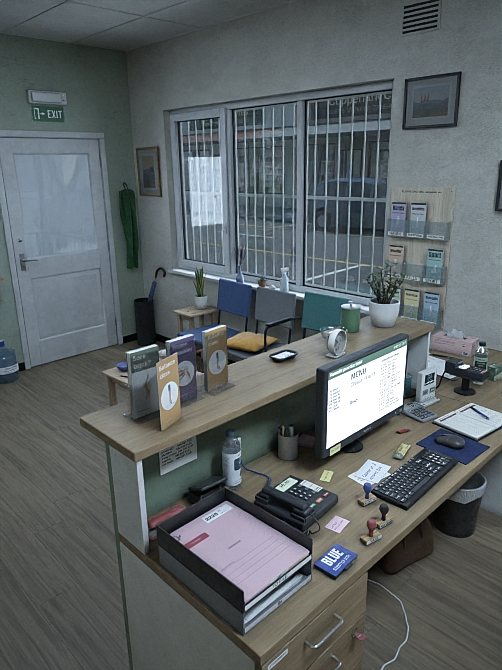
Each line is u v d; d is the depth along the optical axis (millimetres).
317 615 1364
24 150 4651
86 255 5252
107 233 5359
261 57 3944
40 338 5106
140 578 1599
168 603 1499
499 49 2798
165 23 4154
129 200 5362
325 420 1820
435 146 3154
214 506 1618
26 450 3599
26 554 2628
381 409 2075
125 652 2088
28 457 3511
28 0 3523
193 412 1659
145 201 5419
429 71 3084
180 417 1624
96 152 5111
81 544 2691
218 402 1725
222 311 4918
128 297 5680
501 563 2512
